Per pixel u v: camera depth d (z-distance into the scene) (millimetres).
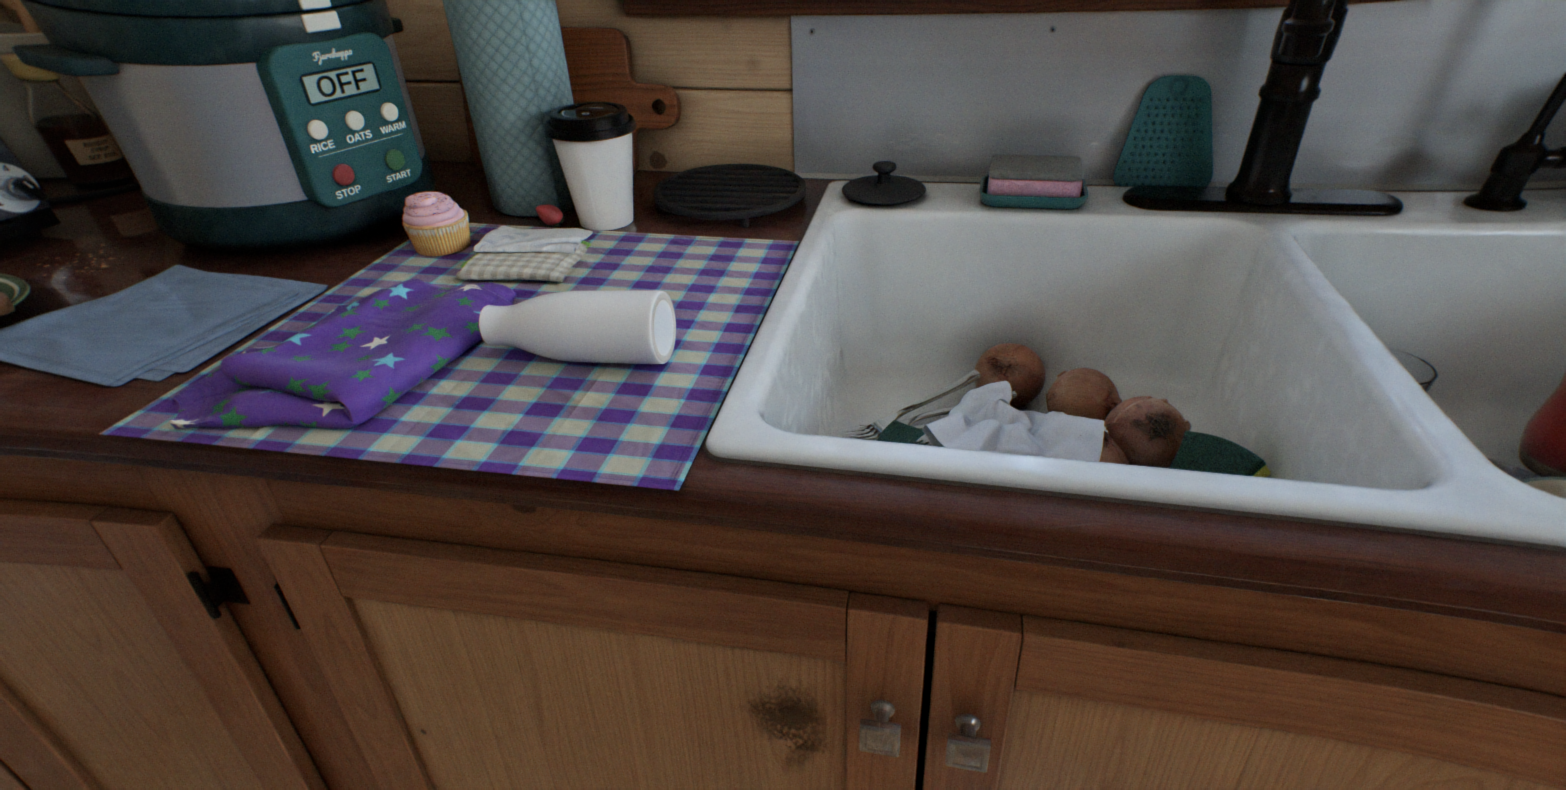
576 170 853
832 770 700
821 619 594
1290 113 798
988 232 882
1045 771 644
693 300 737
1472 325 835
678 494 516
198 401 610
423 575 656
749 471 523
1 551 738
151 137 774
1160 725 592
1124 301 889
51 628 807
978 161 983
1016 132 958
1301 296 703
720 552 607
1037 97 934
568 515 617
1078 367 931
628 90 996
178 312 735
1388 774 571
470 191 1015
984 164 984
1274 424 716
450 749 802
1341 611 523
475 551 648
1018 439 744
